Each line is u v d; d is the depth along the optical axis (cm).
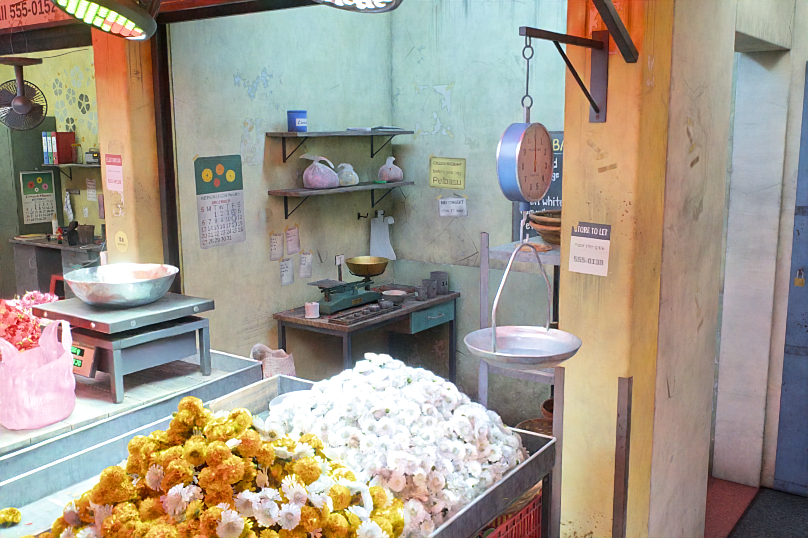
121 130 359.0
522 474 199.9
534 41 443.7
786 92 372.4
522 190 193.1
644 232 236.9
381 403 188.0
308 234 455.6
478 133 472.3
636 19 221.3
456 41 471.8
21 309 313.2
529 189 197.0
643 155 230.2
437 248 500.9
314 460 159.6
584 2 229.0
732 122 390.7
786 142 378.2
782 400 395.0
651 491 266.3
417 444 180.1
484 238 290.7
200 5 313.5
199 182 390.0
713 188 289.5
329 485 154.1
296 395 257.2
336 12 456.4
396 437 180.2
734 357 403.5
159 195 372.2
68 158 779.1
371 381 198.4
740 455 408.9
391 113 506.1
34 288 763.8
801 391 389.3
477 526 184.0
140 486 153.3
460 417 193.3
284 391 269.8
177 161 378.5
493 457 196.2
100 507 146.4
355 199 485.9
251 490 148.7
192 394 251.4
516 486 197.9
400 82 498.7
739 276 396.4
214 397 258.8
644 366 248.4
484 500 185.4
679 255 265.5
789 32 361.7
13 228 788.8
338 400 191.2
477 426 191.4
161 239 375.5
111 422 229.0
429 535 167.1
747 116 383.6
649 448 260.0
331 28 454.4
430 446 182.9
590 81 230.9
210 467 144.6
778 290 389.8
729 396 407.7
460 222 488.4
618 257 234.3
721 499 394.5
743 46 351.1
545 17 438.0
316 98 450.1
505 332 220.8
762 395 398.3
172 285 382.6
